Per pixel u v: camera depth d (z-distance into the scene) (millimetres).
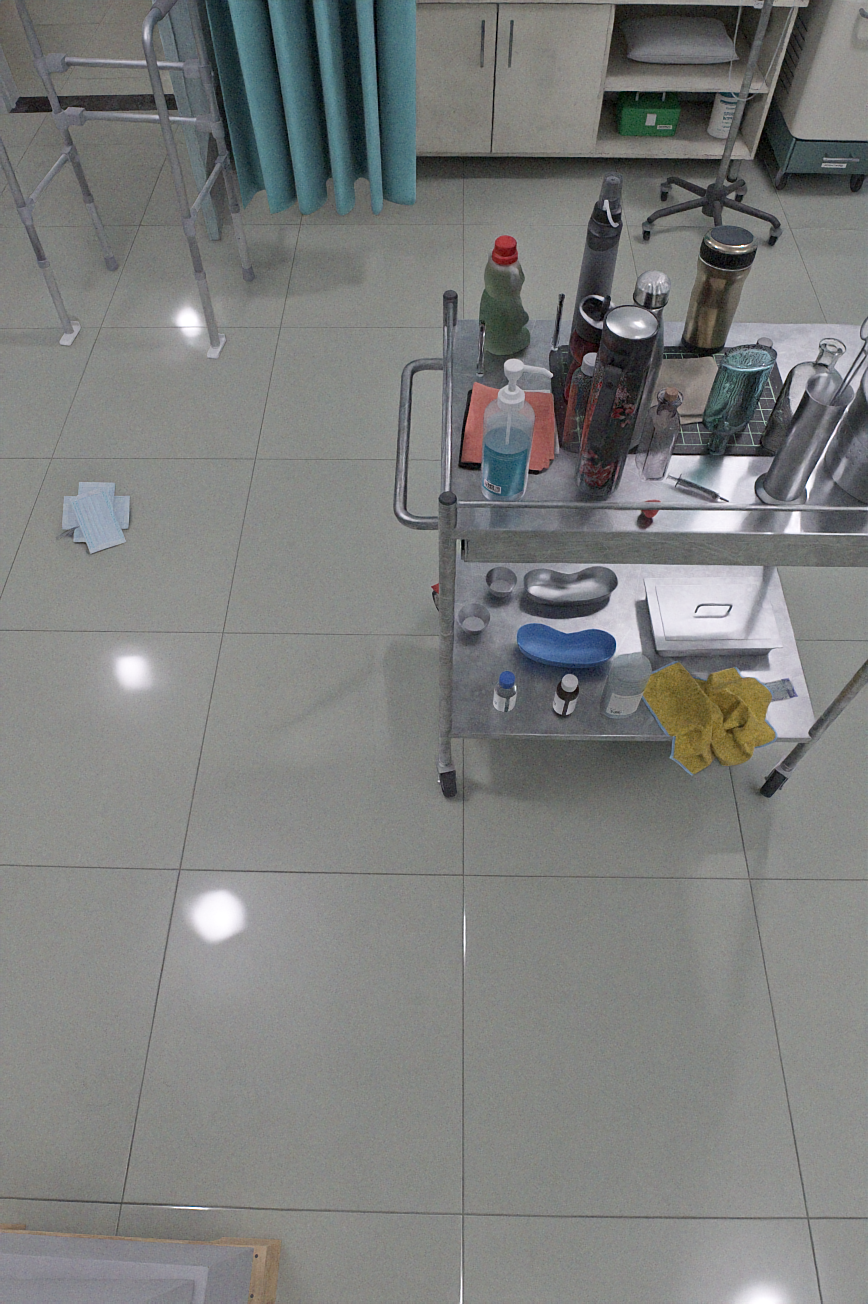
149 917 1699
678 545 1221
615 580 1810
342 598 2126
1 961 1653
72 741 1915
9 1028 1586
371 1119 1502
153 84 2032
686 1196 1432
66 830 1800
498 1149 1474
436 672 2007
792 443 1067
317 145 2408
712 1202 1426
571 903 1708
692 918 1689
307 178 2438
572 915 1695
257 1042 1572
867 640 2047
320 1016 1596
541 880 1734
